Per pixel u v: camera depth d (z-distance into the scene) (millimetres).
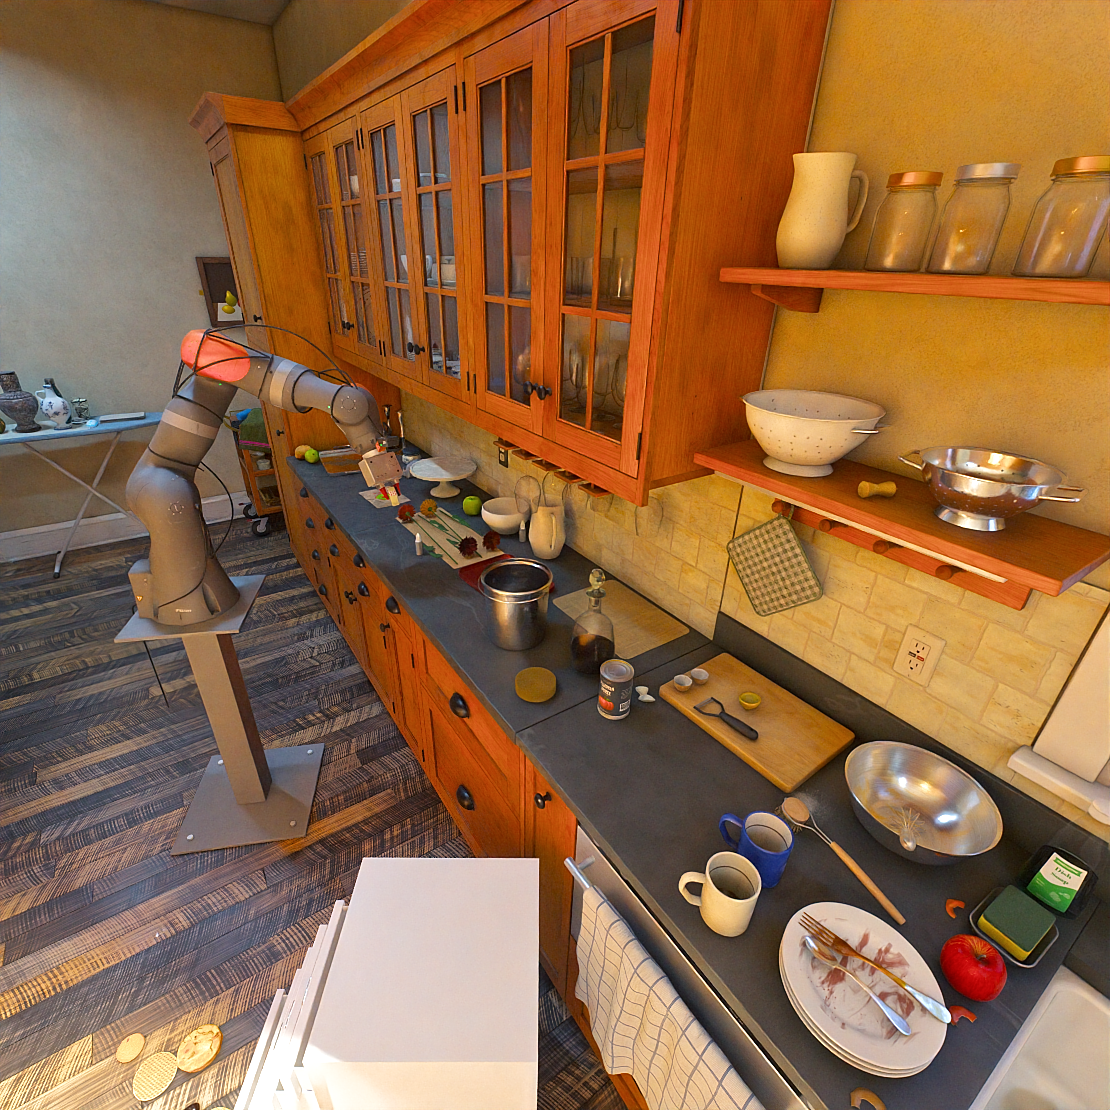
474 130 1384
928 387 1012
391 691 2318
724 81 924
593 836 1076
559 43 1084
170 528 1580
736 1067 912
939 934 911
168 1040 1518
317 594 3488
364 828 2085
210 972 1662
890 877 993
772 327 1221
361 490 2536
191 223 3620
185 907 1823
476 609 1711
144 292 3625
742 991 834
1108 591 871
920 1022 773
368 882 1211
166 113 3364
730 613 1520
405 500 2436
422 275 1820
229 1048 1505
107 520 3977
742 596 1471
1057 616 930
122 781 2246
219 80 3434
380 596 2087
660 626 1649
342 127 2060
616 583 1860
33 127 3100
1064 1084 921
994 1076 778
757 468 1099
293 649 3005
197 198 3589
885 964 843
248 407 4205
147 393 3838
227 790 2204
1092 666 899
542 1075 1469
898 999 804
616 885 1102
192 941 1735
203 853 1988
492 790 1575
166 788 2221
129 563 3778
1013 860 1026
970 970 811
